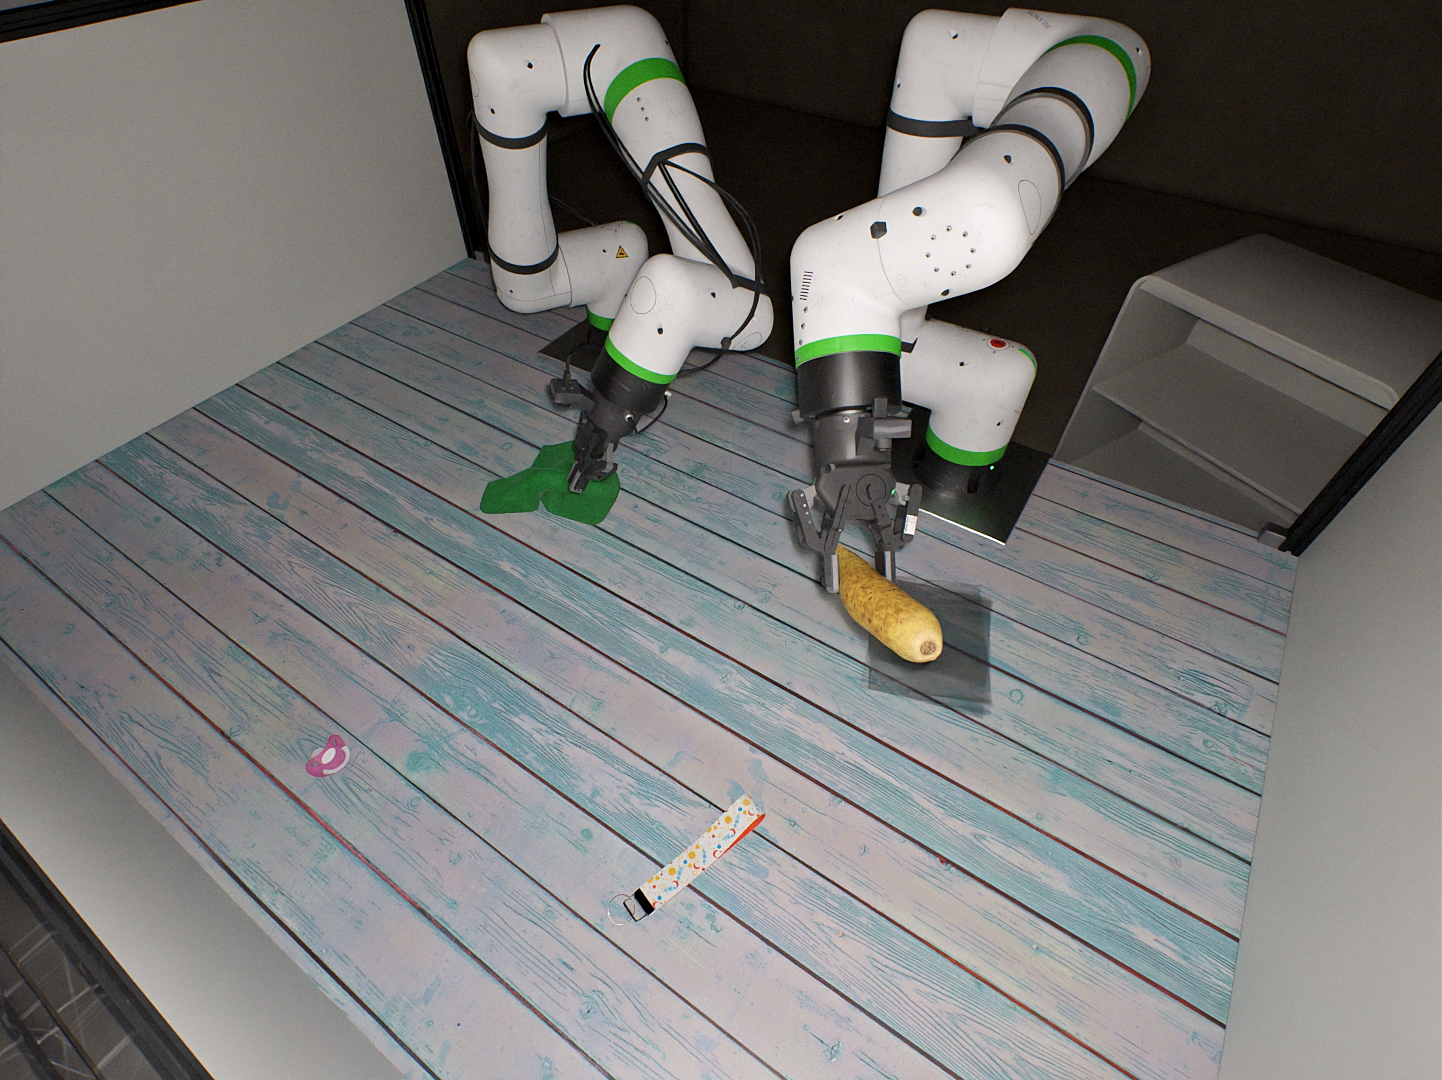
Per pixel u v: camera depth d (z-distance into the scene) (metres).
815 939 0.798
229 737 0.972
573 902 0.827
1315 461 1.524
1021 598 1.113
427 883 0.843
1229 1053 0.711
